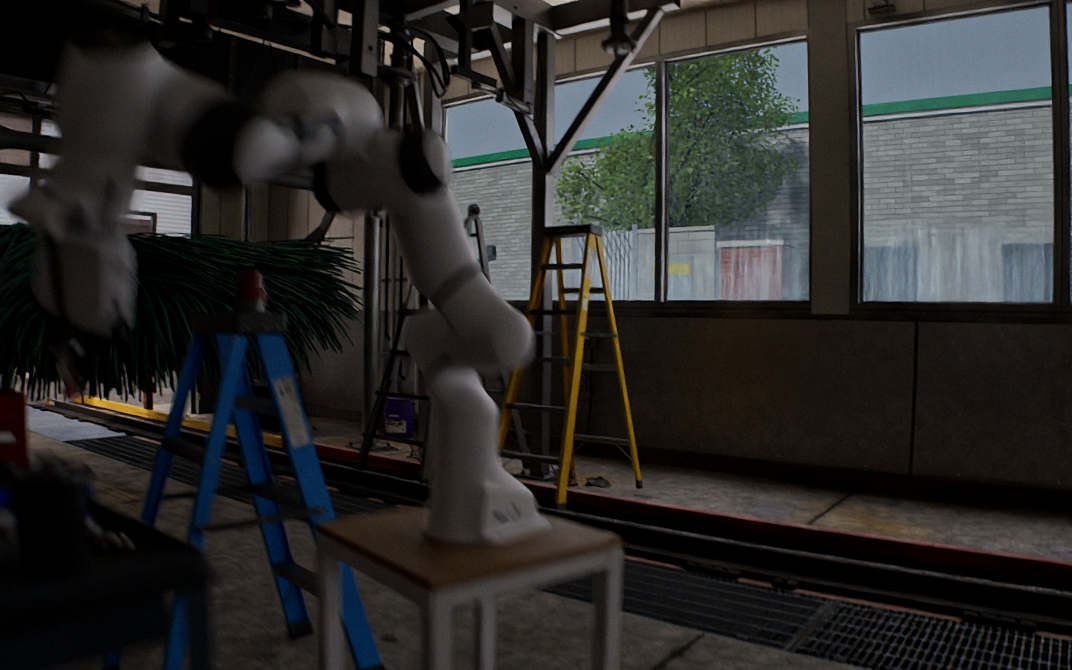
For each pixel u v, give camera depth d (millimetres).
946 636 2678
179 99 718
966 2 4663
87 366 789
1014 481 4576
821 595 3118
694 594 3172
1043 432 4471
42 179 680
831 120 5254
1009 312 4583
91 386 5160
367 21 4178
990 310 4663
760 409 5643
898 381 5031
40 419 7703
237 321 2055
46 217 645
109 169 686
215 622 2718
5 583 744
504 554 1195
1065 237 4376
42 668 776
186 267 5295
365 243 6636
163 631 895
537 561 1180
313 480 2211
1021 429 4551
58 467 772
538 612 2957
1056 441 4424
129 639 859
